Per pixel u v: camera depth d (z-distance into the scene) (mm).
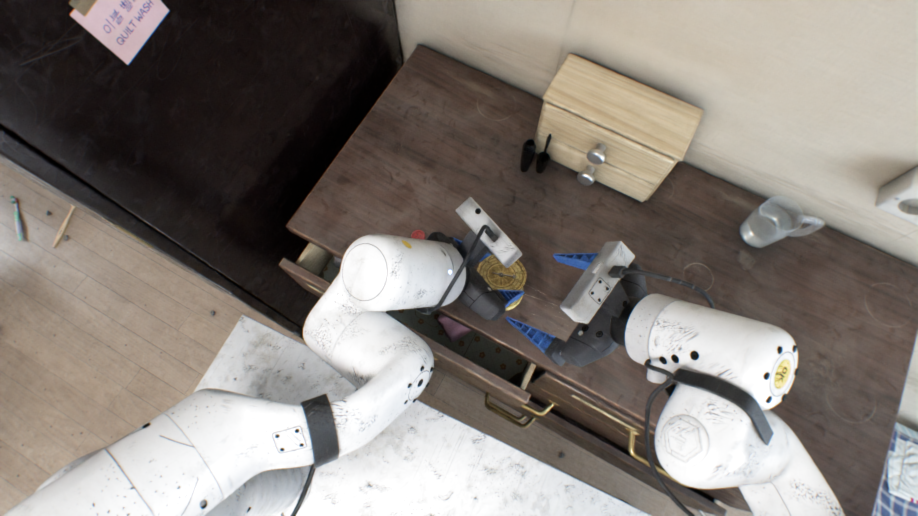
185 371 1594
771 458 425
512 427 1542
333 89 903
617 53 799
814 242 871
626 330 503
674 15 695
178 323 1646
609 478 1495
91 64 494
